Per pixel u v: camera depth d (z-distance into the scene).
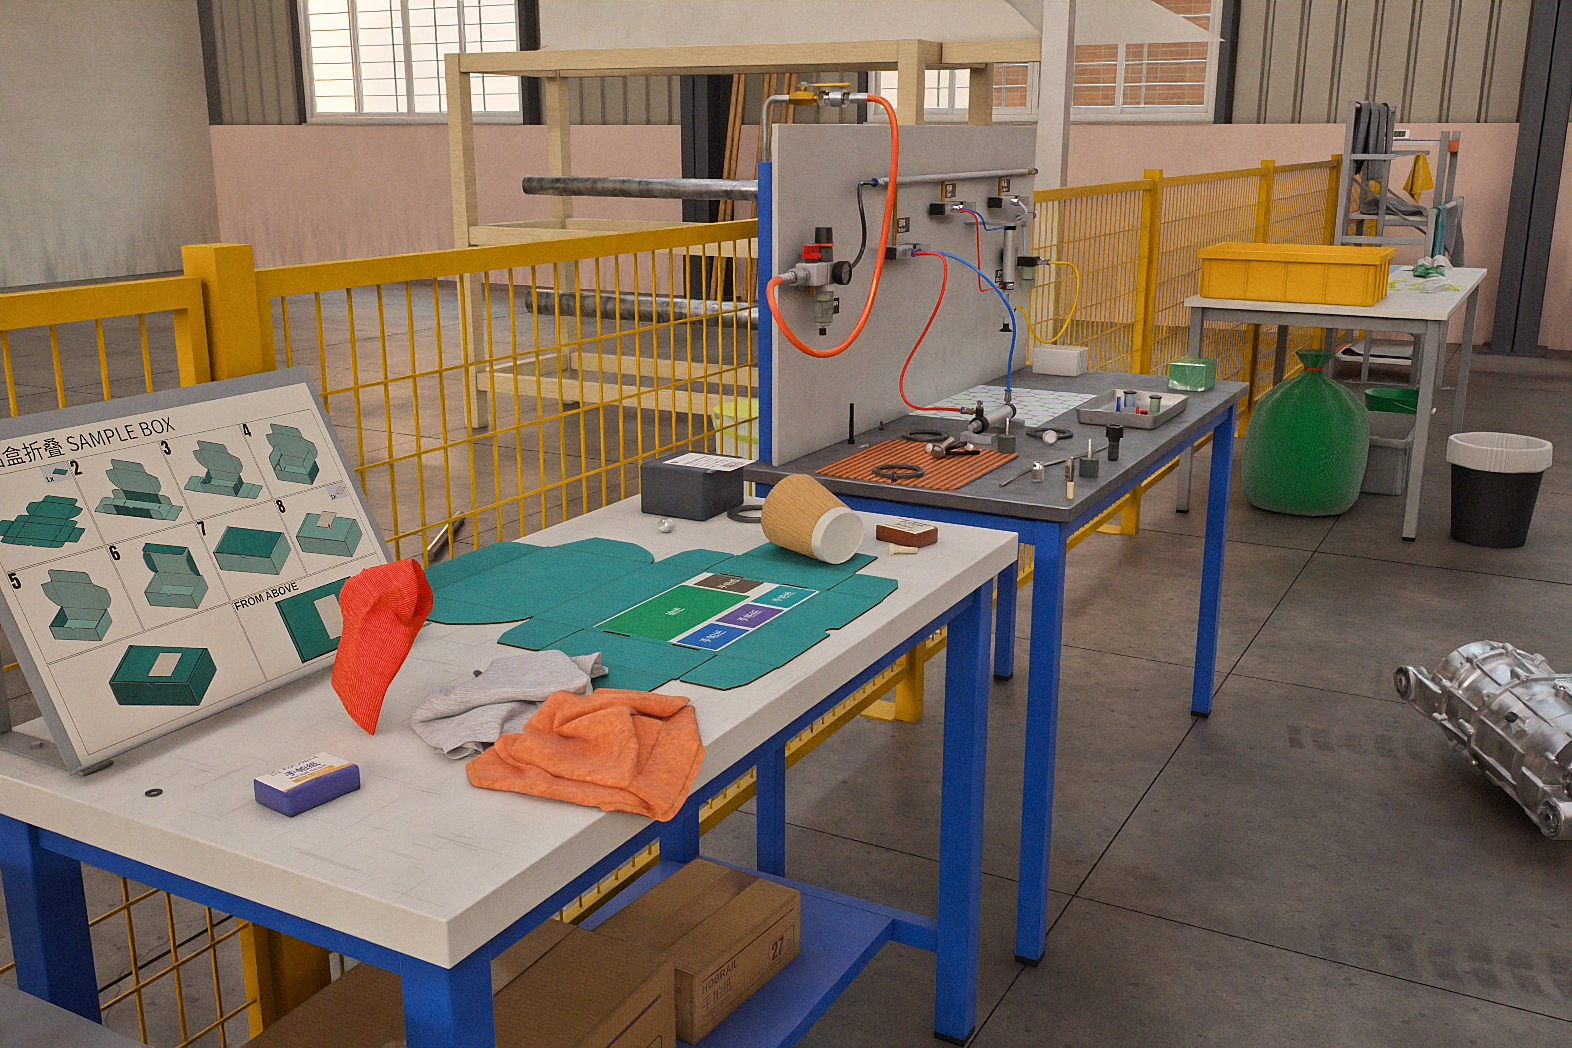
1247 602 4.317
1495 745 2.969
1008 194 3.258
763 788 2.620
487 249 1.914
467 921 1.067
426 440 6.569
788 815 2.969
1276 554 4.808
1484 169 9.300
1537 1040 2.239
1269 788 3.094
